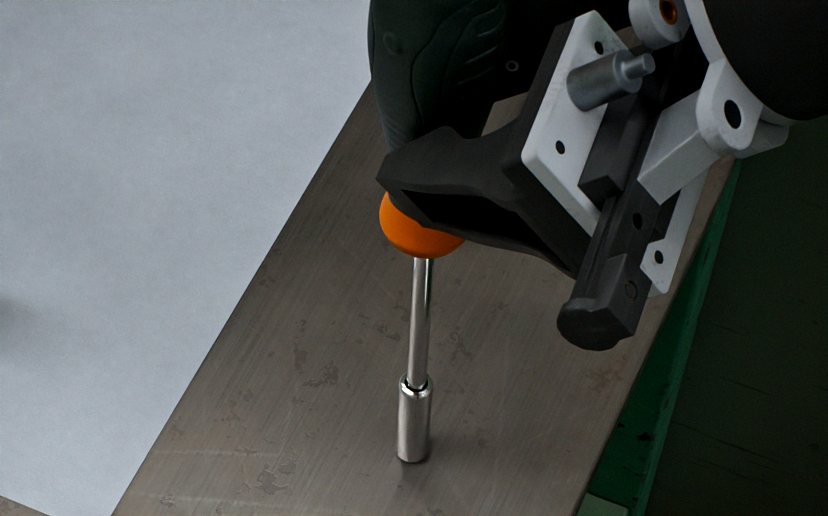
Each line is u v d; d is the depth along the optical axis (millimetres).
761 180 1141
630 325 372
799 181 1128
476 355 625
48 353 625
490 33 431
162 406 614
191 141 670
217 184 660
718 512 1448
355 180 662
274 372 622
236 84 683
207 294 637
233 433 610
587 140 396
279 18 699
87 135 671
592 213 394
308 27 697
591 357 625
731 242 1196
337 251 646
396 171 454
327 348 626
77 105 678
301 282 640
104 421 612
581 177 392
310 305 635
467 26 427
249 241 648
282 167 664
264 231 650
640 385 1260
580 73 392
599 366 623
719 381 1316
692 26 388
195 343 627
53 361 623
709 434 1372
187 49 691
